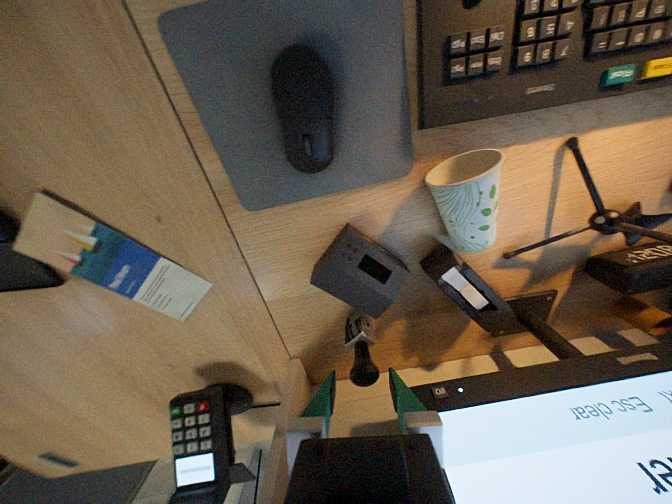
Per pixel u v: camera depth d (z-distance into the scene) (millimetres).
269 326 362
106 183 244
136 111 216
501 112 222
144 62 199
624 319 392
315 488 105
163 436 493
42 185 240
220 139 229
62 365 367
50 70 197
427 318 382
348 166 251
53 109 210
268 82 210
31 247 262
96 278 290
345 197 271
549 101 221
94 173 238
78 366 371
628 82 218
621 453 170
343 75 211
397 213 286
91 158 231
